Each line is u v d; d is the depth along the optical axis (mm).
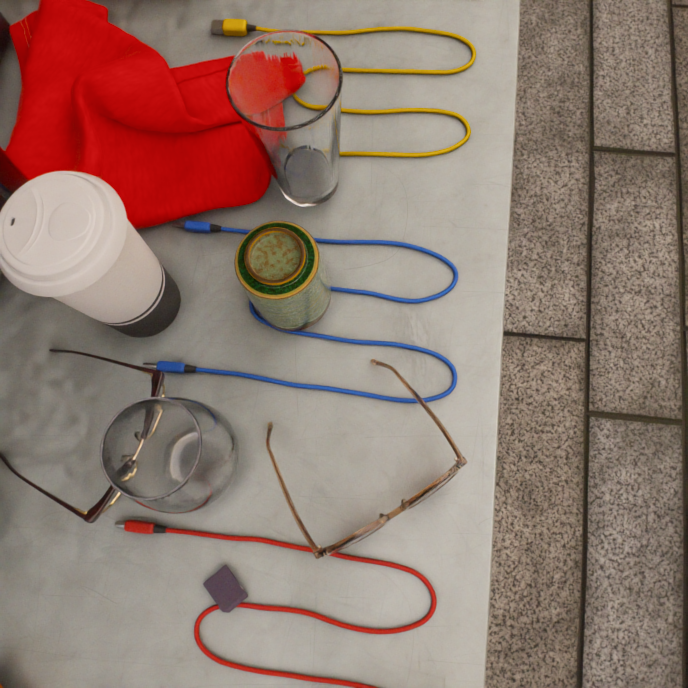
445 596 509
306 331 575
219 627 514
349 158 619
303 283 491
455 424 545
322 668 501
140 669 509
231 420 558
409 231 595
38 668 514
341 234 599
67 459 558
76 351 557
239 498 540
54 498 519
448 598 509
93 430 564
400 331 570
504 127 617
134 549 535
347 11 665
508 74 632
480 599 507
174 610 520
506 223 591
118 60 610
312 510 534
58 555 537
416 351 564
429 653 499
